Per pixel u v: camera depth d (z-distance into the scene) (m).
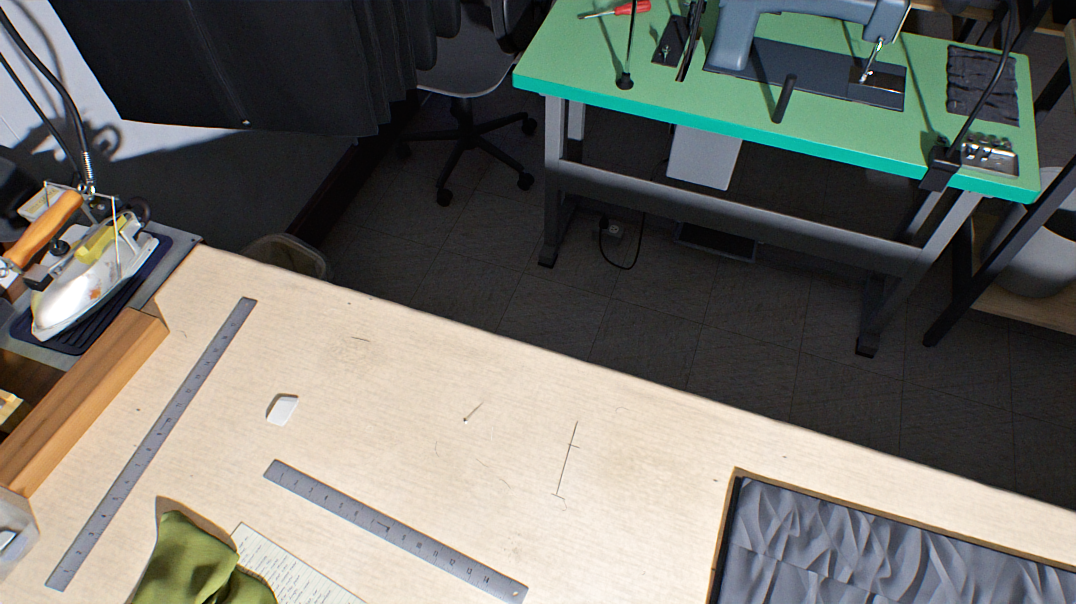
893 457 0.993
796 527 0.922
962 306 1.950
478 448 0.999
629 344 2.139
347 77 1.288
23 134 1.287
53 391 1.005
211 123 1.431
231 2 1.162
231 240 1.943
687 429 1.017
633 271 2.308
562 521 0.937
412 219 2.446
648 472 0.978
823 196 2.511
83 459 0.990
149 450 0.996
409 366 1.080
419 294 2.252
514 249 2.364
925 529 0.924
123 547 0.917
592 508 0.947
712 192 2.523
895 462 0.987
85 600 0.879
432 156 2.636
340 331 1.119
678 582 0.891
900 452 1.929
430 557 0.908
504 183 2.551
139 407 1.039
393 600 0.878
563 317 2.198
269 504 0.951
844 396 2.032
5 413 0.999
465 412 1.033
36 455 0.947
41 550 0.915
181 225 1.741
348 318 1.134
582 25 1.830
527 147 2.666
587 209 2.417
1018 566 0.894
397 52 1.392
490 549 0.915
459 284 2.276
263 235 2.078
